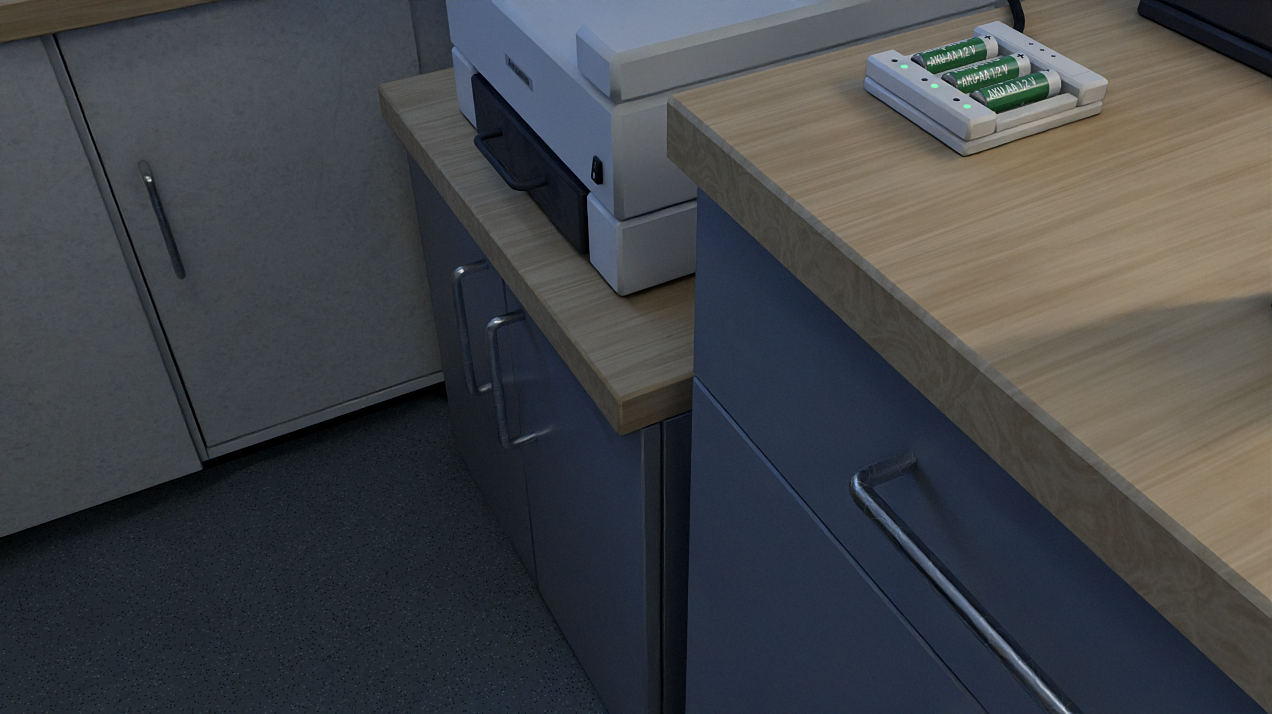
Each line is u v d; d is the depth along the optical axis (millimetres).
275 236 1451
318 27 1322
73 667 1417
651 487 932
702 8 859
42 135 1230
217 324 1486
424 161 1156
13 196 1253
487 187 1078
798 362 621
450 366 1465
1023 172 552
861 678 675
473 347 1313
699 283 704
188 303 1449
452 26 1113
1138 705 457
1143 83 618
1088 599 464
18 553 1558
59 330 1367
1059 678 499
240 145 1360
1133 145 569
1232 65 632
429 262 1380
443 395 1786
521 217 1039
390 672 1403
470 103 1140
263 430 1619
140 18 1227
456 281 1134
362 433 1724
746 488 738
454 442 1706
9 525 1491
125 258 1373
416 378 1699
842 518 633
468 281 1235
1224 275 486
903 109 592
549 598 1372
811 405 623
